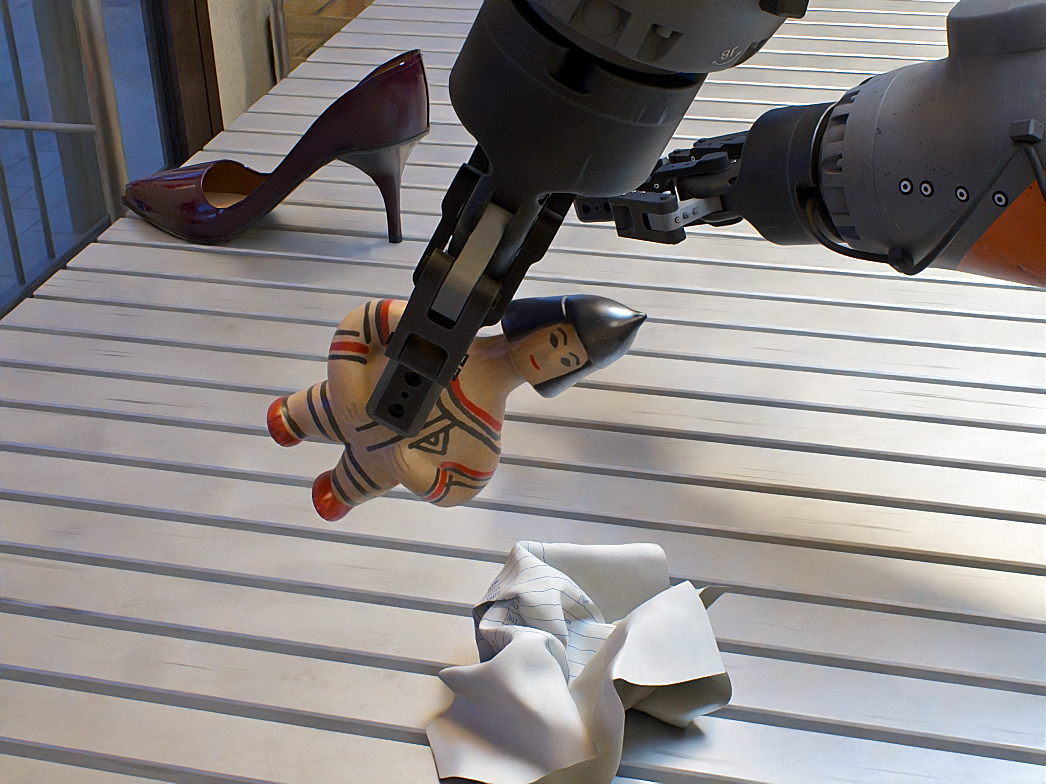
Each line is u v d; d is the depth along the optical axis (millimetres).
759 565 876
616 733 731
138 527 929
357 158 1205
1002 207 765
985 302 1134
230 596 869
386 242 1256
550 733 733
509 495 944
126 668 820
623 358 1082
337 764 754
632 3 477
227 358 1101
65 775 754
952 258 815
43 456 1000
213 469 983
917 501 925
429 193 1337
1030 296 1139
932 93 796
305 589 879
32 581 887
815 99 1497
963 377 1044
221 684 806
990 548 883
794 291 1159
